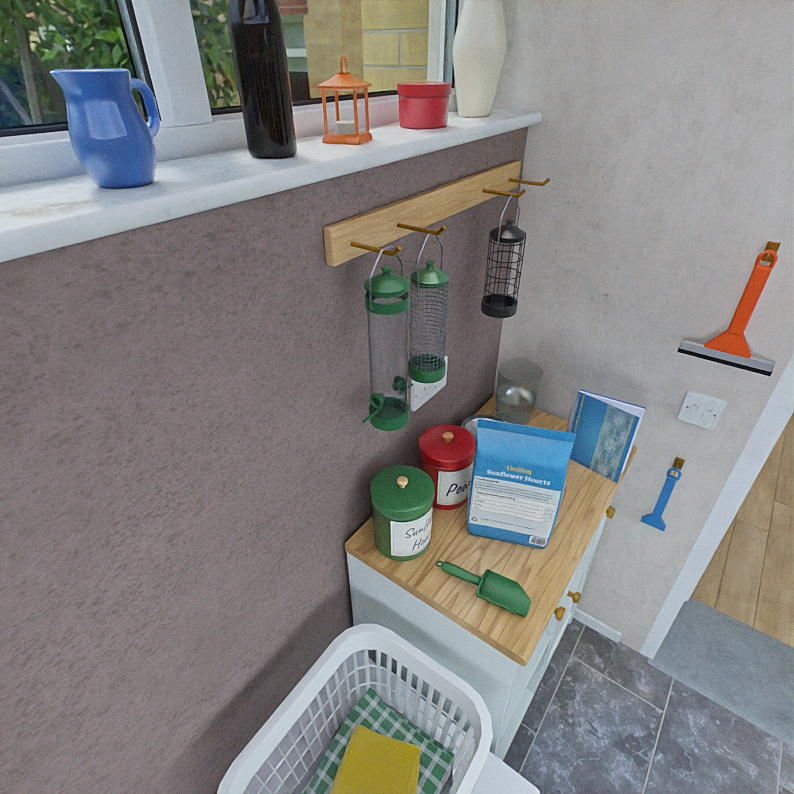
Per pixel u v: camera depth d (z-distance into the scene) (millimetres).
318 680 1013
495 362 1545
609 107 1074
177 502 708
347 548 1121
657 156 1063
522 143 1193
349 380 947
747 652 1776
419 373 964
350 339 906
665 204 1095
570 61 1078
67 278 499
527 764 1507
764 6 875
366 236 817
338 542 1125
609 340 1311
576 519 1171
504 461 987
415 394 1165
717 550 2135
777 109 923
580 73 1077
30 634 597
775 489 2425
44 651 620
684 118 1008
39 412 520
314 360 844
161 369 616
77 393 544
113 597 675
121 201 501
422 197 907
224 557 829
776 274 1036
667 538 1488
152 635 758
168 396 637
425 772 1019
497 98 1200
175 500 704
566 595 1333
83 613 646
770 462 2580
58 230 449
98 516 616
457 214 1062
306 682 991
